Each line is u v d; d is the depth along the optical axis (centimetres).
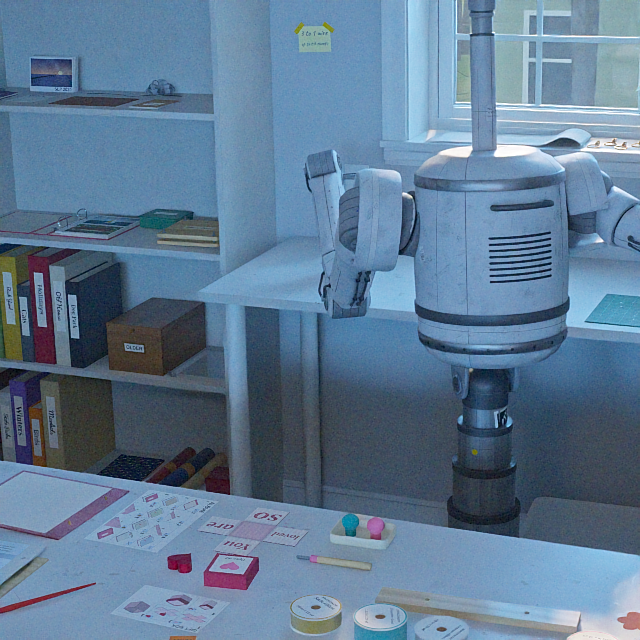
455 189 286.3
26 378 432.4
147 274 437.6
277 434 432.4
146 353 410.1
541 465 407.0
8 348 427.1
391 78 390.2
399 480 425.6
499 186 283.8
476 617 210.8
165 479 423.0
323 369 424.9
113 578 226.3
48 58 423.2
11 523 245.7
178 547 236.4
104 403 450.2
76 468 437.9
